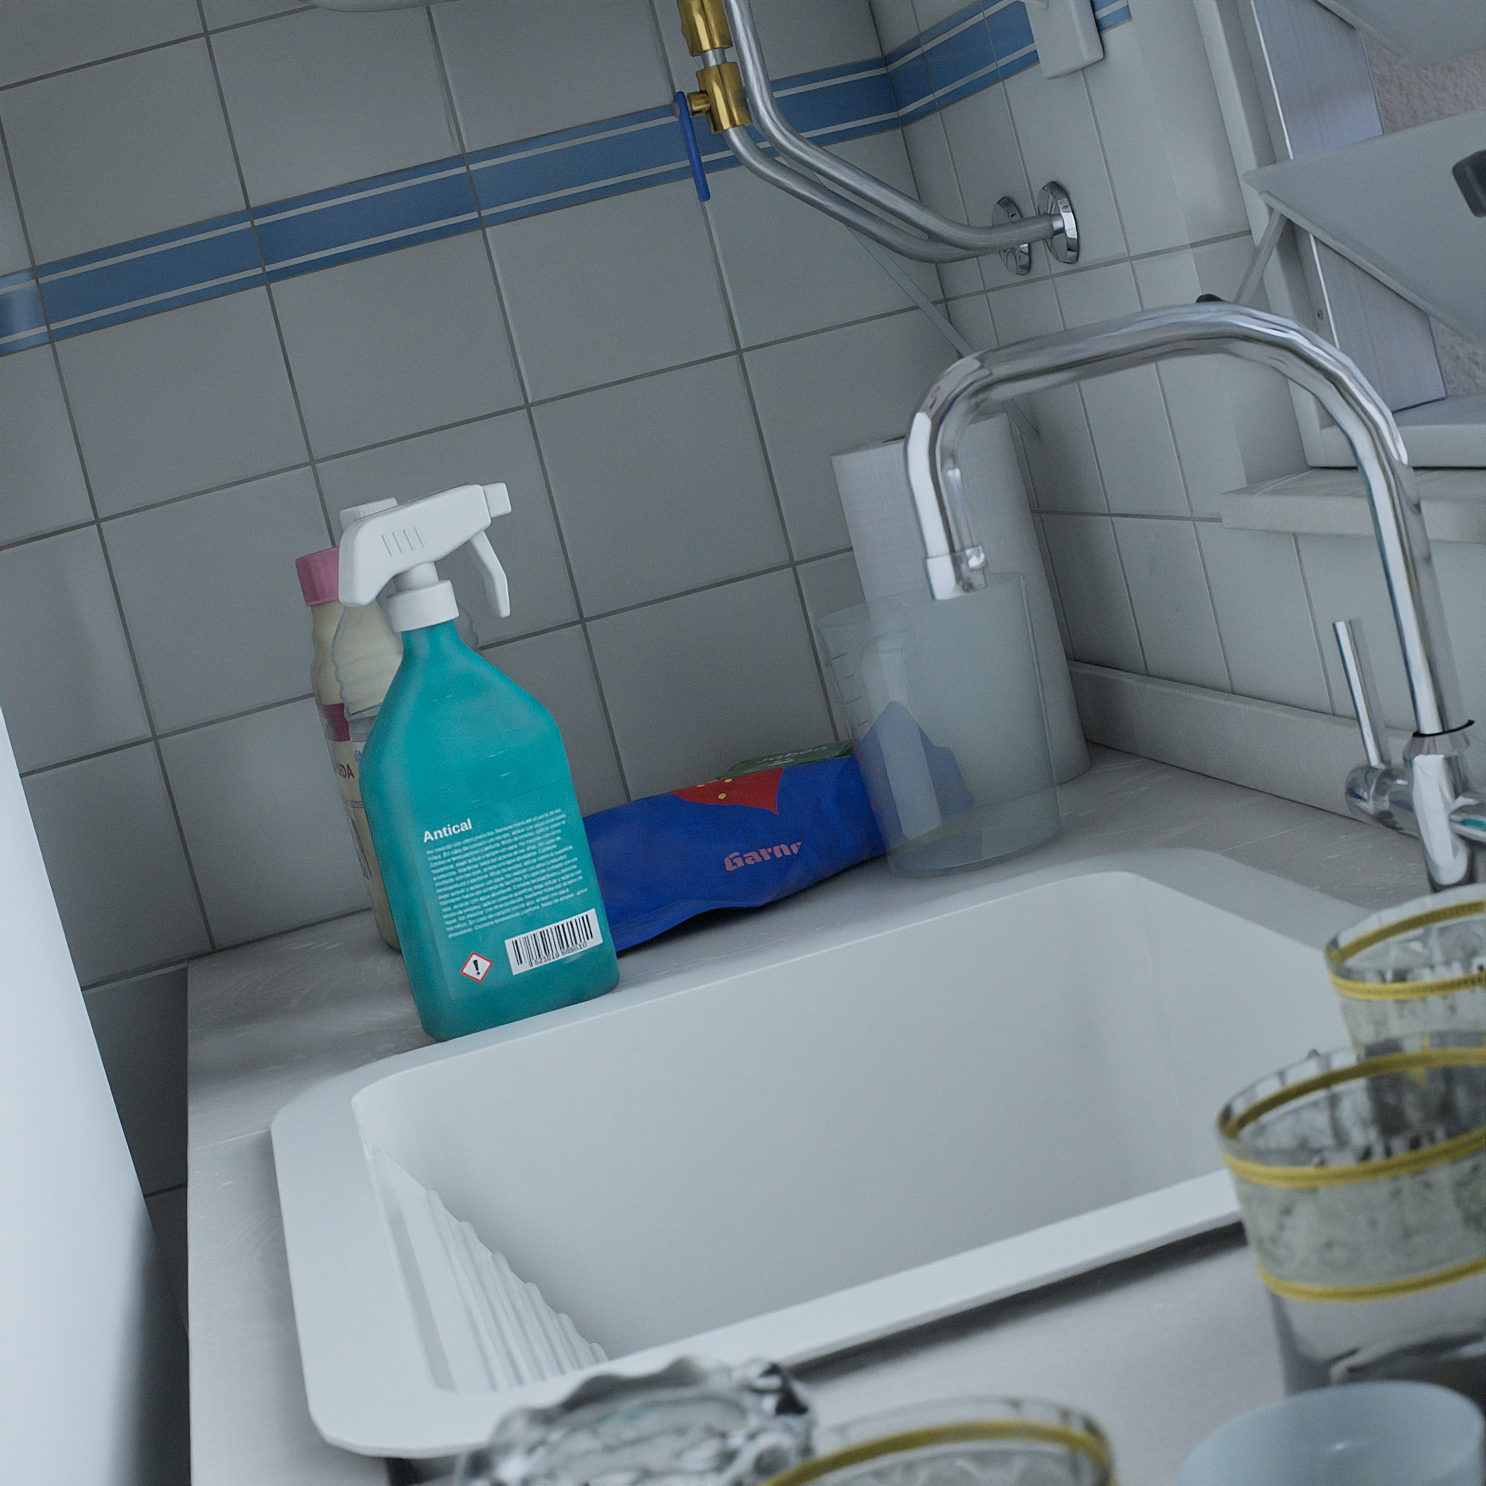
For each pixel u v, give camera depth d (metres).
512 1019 1.443
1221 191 1.485
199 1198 1.259
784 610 1.968
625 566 1.944
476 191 1.902
